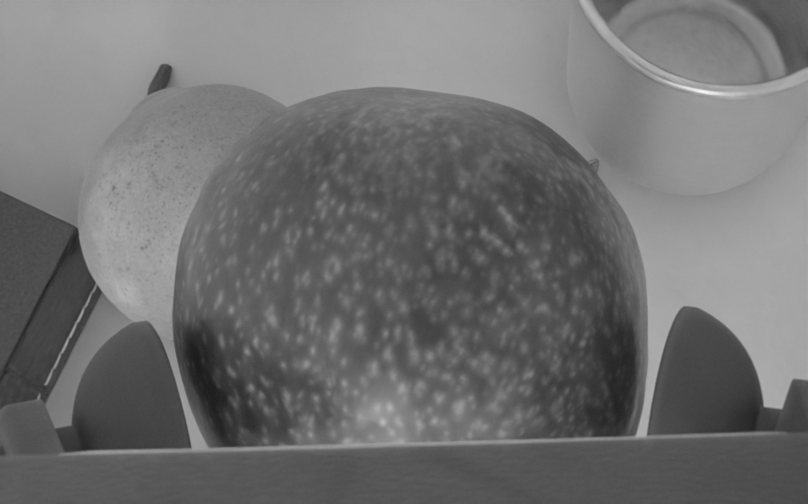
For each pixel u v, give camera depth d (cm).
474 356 22.0
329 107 23.8
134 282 41.1
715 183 44.2
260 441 23.1
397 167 22.4
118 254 41.0
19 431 22.2
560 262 22.4
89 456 5.7
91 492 5.4
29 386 44.3
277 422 22.7
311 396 22.3
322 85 47.9
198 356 23.5
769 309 45.3
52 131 48.1
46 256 42.7
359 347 22.0
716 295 45.5
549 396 22.5
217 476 5.5
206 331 23.2
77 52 48.7
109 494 5.3
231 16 48.6
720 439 5.7
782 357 45.0
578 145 46.9
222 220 23.2
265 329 22.4
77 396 23.5
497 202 22.2
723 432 22.2
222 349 22.9
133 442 22.1
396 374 22.0
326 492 5.3
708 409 22.1
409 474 5.4
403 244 22.0
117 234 40.8
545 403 22.5
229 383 23.0
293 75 48.0
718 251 45.8
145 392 22.3
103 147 42.2
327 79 47.9
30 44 48.9
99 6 49.0
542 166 23.0
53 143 48.0
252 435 23.1
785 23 46.5
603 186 24.5
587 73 41.2
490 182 22.3
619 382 23.5
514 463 5.5
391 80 47.7
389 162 22.5
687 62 47.1
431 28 48.0
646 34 47.4
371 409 22.2
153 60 48.4
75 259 43.6
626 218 25.0
